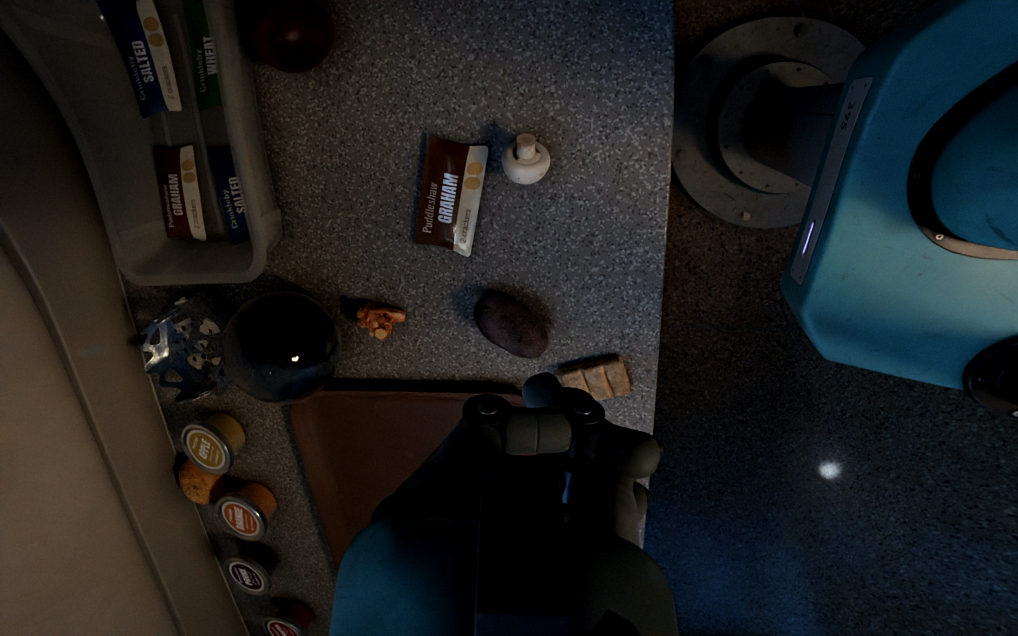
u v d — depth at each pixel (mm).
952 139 384
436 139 475
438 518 116
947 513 1453
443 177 482
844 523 1540
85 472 609
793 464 1506
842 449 1452
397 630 95
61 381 578
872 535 1534
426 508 123
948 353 452
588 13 415
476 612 72
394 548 106
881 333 459
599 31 419
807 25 1059
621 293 498
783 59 1050
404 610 97
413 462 631
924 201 410
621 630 97
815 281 457
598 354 527
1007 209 354
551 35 428
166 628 733
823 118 644
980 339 442
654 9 402
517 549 80
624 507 147
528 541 82
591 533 117
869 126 400
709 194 1243
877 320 455
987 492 1407
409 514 119
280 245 563
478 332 549
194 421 643
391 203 516
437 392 563
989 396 453
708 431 1529
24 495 557
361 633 100
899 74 384
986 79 380
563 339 529
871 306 452
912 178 406
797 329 1358
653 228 469
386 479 652
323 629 820
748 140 1057
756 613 1752
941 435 1370
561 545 81
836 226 435
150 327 591
